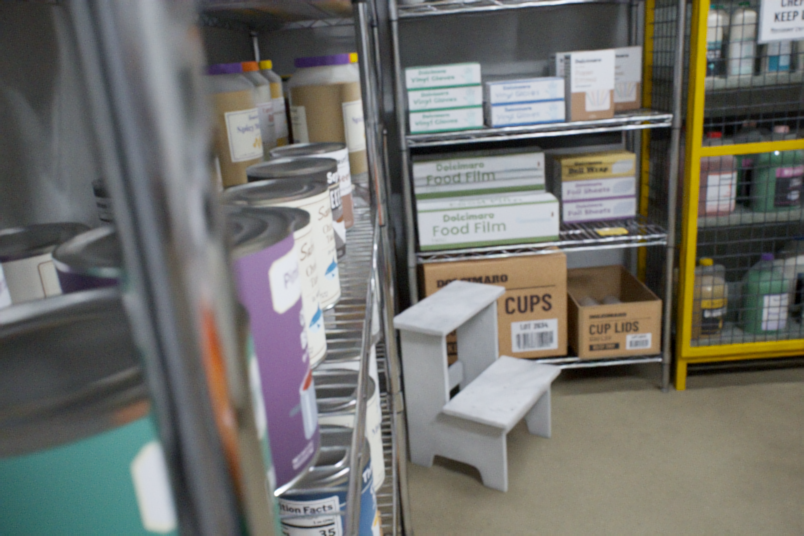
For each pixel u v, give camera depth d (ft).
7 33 3.004
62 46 3.496
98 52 0.421
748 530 5.886
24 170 3.053
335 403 3.611
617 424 7.640
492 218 7.710
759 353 8.109
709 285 7.782
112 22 0.416
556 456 7.147
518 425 7.783
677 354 8.135
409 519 5.187
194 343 0.481
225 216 0.490
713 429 7.397
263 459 0.550
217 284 0.483
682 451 7.057
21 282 1.977
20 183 3.012
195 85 0.452
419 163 8.235
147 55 0.425
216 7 4.098
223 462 0.514
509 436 7.580
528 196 7.971
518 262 7.856
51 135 3.314
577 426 7.666
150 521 0.796
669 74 7.826
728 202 7.737
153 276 0.465
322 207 2.568
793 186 7.687
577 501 6.428
